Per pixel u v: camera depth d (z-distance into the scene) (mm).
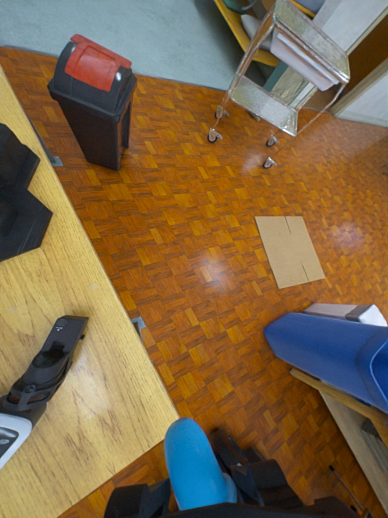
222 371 1082
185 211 1268
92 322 275
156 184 1233
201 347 1070
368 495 1256
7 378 226
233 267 1305
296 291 1486
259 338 1238
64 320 230
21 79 1062
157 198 1209
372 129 3221
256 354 1198
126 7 1564
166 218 1197
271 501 87
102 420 251
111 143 908
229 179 1516
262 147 1811
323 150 2298
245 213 1488
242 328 1207
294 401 1219
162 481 129
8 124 300
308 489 1102
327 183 2126
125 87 782
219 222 1359
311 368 981
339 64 1026
